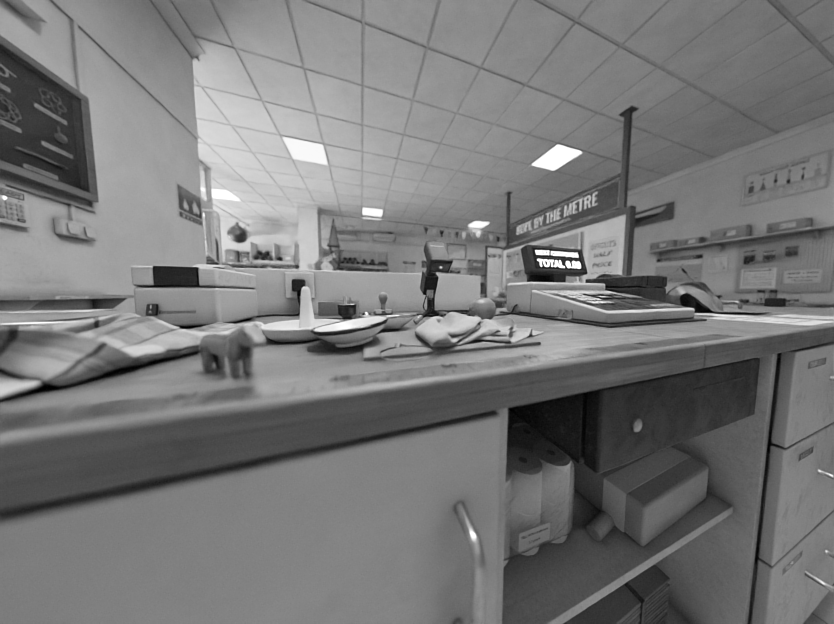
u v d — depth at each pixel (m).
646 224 4.509
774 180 3.116
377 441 0.166
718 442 0.501
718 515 0.461
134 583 0.124
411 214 6.200
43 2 1.008
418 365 0.209
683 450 0.556
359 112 2.705
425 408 0.173
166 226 1.710
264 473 0.142
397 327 0.392
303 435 0.146
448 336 0.247
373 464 0.164
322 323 0.396
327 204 5.510
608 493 0.450
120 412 0.125
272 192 4.858
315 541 0.155
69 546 0.115
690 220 3.920
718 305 0.804
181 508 0.129
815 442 0.487
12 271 0.950
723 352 0.322
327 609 0.160
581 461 0.277
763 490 0.467
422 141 3.219
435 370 0.194
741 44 1.962
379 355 0.222
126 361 0.184
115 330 0.218
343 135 3.101
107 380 0.172
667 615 0.546
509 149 3.395
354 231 7.627
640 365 0.260
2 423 0.115
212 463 0.131
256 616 0.145
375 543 0.169
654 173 4.069
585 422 0.274
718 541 0.504
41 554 0.111
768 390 0.438
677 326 0.460
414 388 0.169
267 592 0.147
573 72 2.213
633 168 3.907
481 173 4.077
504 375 0.196
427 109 2.661
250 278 0.555
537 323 0.503
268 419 0.139
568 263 0.766
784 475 0.439
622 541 0.412
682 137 3.131
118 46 1.391
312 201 5.333
